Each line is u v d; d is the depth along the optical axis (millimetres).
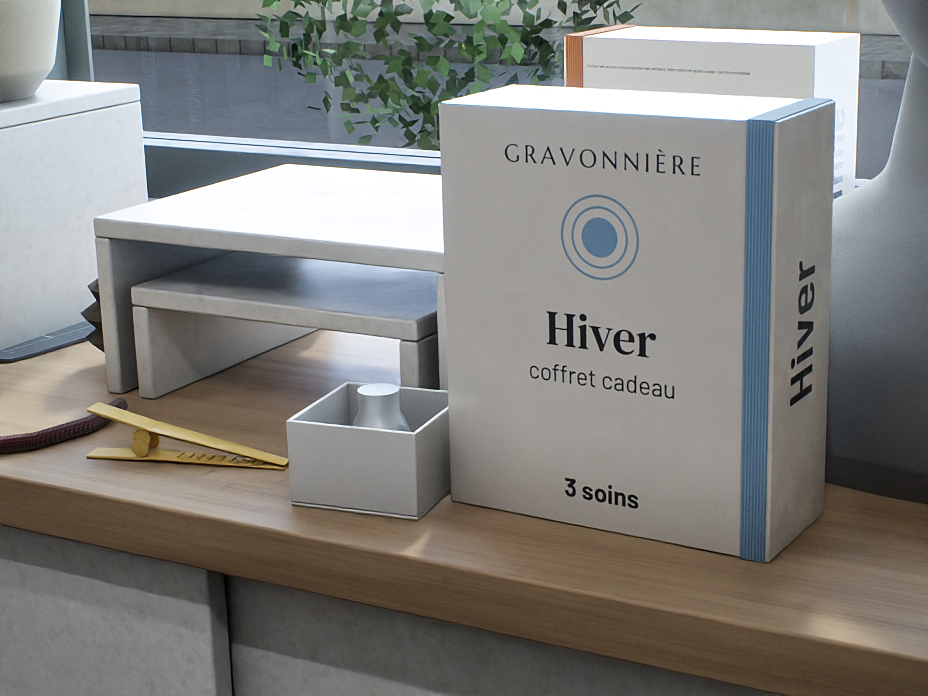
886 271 849
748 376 772
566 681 835
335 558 832
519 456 848
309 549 839
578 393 821
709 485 796
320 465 865
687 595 759
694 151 759
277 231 989
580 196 795
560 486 839
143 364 1053
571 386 822
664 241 778
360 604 886
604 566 792
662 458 806
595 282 802
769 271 754
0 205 1151
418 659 877
